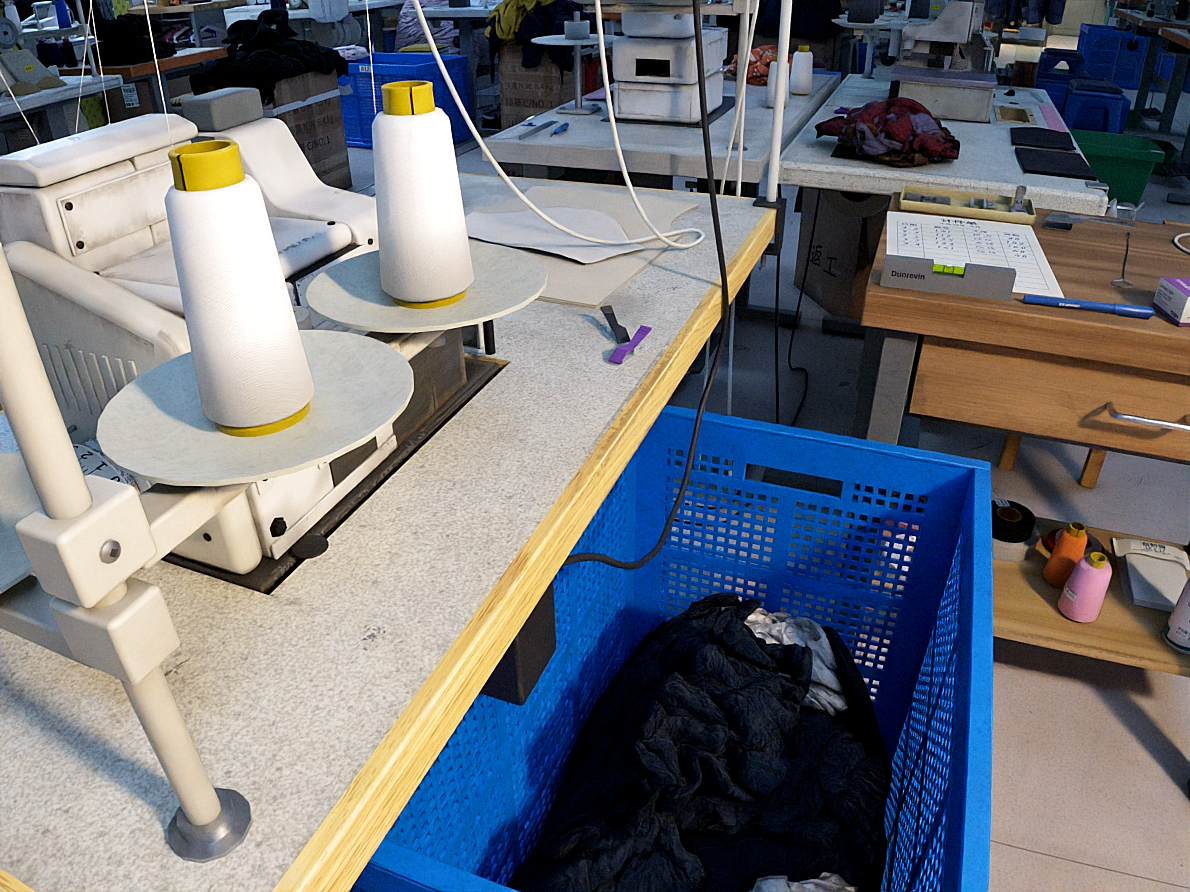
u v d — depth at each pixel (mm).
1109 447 1002
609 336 837
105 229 507
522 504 599
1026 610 1316
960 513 1016
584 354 803
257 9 6363
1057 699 1381
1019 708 1370
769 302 2879
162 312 458
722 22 5356
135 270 497
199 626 497
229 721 435
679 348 813
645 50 1651
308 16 5315
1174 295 899
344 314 453
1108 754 1278
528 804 994
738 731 830
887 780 1035
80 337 473
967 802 599
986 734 651
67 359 489
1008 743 1310
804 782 818
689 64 1634
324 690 454
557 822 949
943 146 1401
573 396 733
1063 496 1883
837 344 2587
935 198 1304
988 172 1393
